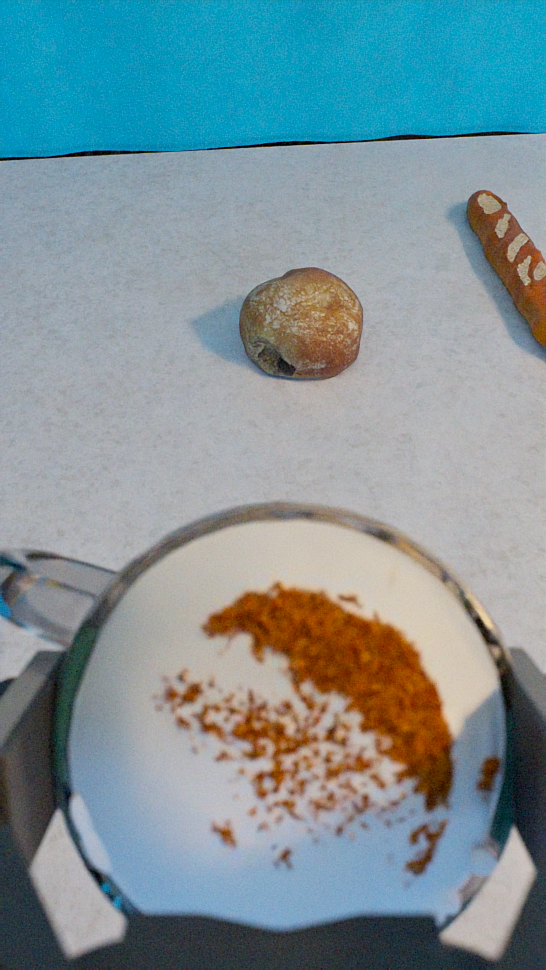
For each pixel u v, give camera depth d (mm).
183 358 581
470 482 485
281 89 792
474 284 636
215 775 107
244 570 114
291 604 110
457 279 641
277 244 689
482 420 524
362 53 762
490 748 115
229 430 525
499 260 626
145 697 110
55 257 687
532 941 59
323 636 109
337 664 108
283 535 117
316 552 116
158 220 726
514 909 320
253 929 69
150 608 115
